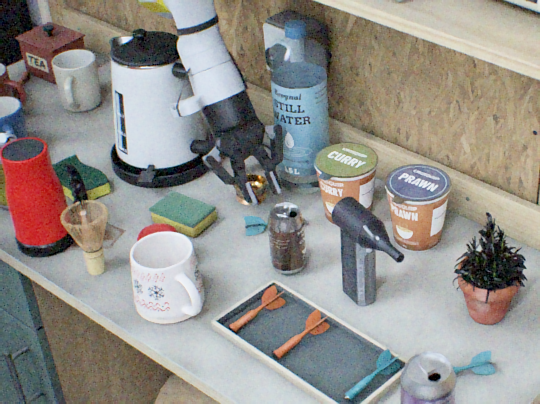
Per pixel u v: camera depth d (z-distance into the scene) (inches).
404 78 63.05
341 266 60.68
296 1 65.73
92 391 72.85
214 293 58.66
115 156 68.72
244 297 58.40
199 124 67.37
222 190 66.85
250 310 57.29
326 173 61.03
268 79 71.41
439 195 59.28
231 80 60.02
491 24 49.52
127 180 67.21
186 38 58.85
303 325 56.33
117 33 79.01
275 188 62.77
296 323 56.46
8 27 93.91
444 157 64.25
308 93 61.97
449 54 59.78
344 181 60.94
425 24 49.44
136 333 55.94
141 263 57.32
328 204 62.81
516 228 62.21
